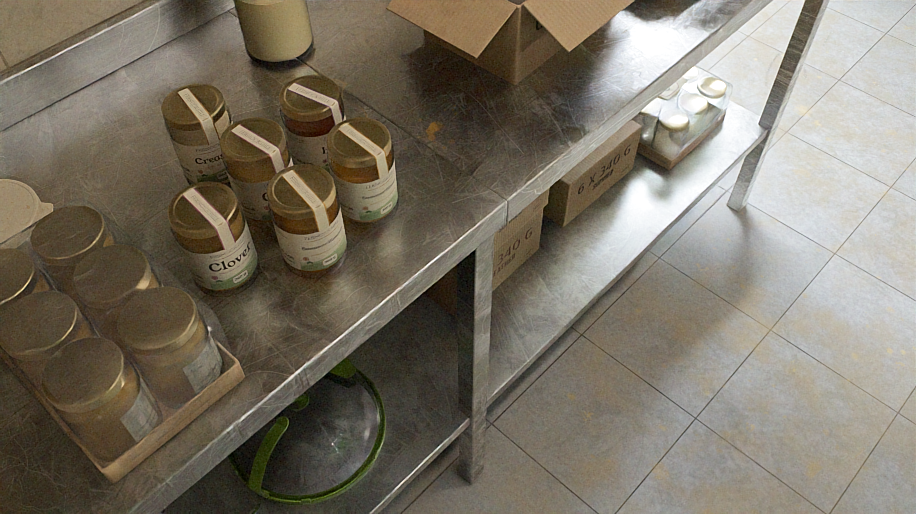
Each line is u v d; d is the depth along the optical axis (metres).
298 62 1.068
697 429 1.659
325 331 0.809
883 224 1.998
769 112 1.778
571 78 1.047
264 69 1.059
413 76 1.050
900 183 2.083
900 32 2.472
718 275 1.902
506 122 0.996
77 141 0.976
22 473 0.717
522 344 1.462
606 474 1.600
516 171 0.945
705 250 1.948
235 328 0.811
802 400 1.700
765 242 1.963
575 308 1.511
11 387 0.770
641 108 1.062
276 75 1.052
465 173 0.943
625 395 1.707
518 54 1.003
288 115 0.861
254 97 1.025
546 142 0.975
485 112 1.008
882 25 2.493
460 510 1.555
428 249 0.873
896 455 1.624
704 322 1.821
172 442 0.735
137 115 1.005
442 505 1.561
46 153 0.964
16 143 0.974
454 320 1.494
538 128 0.990
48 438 0.738
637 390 1.715
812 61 2.387
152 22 1.057
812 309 1.842
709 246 1.956
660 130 1.802
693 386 1.720
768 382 1.726
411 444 1.343
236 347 0.797
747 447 1.635
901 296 1.864
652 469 1.606
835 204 2.039
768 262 1.925
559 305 1.515
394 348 1.457
